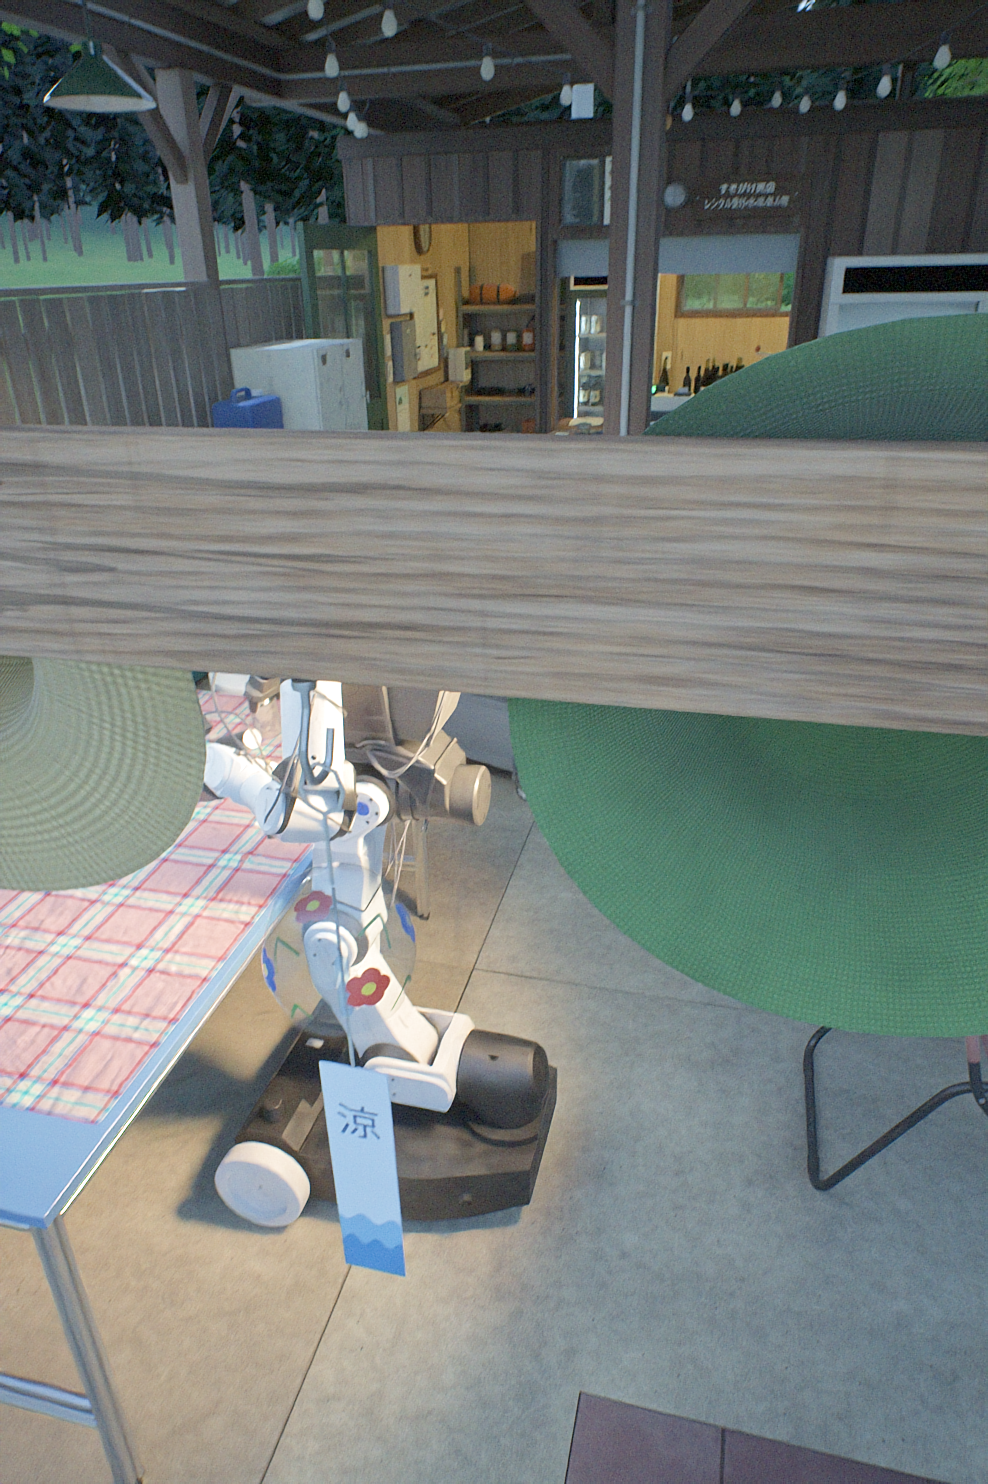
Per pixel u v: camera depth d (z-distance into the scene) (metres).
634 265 2.511
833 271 4.666
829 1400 1.755
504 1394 1.776
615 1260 2.009
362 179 5.672
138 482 0.351
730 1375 1.798
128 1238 2.078
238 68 4.537
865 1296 1.928
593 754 0.399
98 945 1.837
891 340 0.299
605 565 0.322
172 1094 2.439
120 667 0.462
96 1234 2.089
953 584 0.297
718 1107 2.365
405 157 5.564
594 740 0.399
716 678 0.329
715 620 0.321
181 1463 1.684
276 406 4.513
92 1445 1.713
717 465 0.299
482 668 0.350
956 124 4.861
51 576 0.379
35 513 0.368
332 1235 2.075
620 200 2.454
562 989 2.760
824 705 0.324
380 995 0.416
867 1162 2.212
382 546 0.339
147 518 0.357
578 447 0.308
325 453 0.329
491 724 3.668
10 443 0.358
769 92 43.644
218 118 4.459
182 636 0.376
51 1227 1.345
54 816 0.558
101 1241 2.073
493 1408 1.754
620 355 2.614
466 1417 1.742
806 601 0.311
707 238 5.484
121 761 0.510
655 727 0.419
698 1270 1.985
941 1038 2.558
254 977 2.835
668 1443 1.697
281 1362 1.836
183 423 4.328
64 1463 1.688
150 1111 2.391
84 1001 1.696
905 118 4.901
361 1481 1.654
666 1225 2.079
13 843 0.583
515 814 3.639
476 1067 2.047
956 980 0.392
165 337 4.159
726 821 0.430
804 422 0.327
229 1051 2.569
